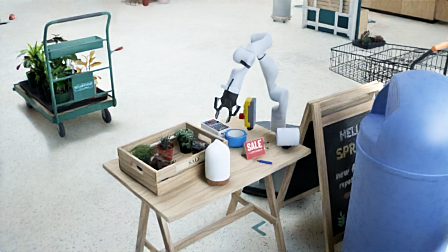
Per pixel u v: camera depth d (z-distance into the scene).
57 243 2.407
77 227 2.536
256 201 2.762
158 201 1.739
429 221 1.685
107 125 3.764
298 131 2.055
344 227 2.238
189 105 4.131
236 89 2.136
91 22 7.366
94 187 2.914
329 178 2.142
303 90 4.446
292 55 5.518
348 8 6.091
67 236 2.462
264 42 2.352
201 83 4.649
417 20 7.373
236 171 1.935
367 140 1.735
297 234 2.470
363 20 6.139
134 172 1.855
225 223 2.270
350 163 2.214
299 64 5.194
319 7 6.477
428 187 1.620
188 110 4.028
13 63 5.405
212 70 5.021
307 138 2.230
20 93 3.965
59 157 3.275
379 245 1.797
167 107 4.094
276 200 2.278
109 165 1.988
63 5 8.890
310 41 6.110
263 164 1.985
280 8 7.032
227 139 2.130
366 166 1.761
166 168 1.752
